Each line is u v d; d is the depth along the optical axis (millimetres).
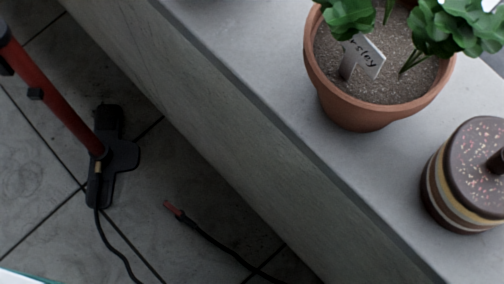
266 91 524
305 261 1150
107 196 1225
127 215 1225
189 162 1259
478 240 473
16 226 1221
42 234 1215
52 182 1252
